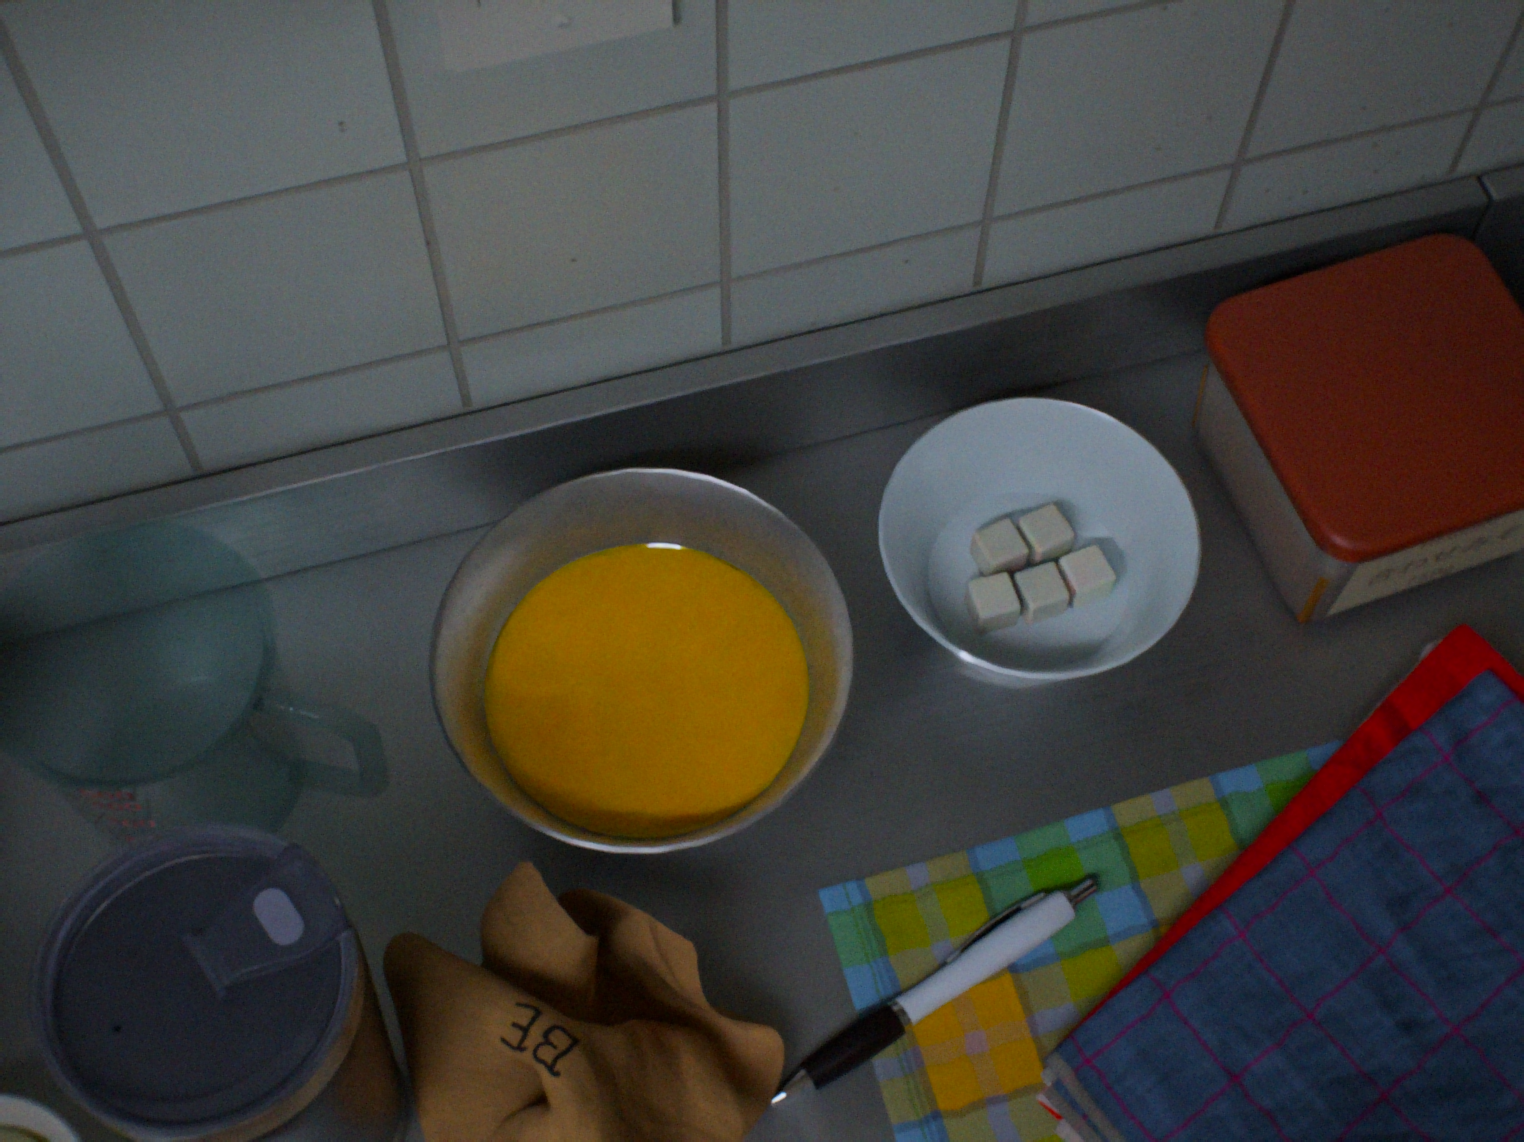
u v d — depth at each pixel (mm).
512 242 700
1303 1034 705
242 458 763
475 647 753
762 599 774
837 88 679
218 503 756
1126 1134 690
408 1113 714
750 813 708
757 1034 715
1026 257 797
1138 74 719
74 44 570
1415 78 769
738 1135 690
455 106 635
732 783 739
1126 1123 691
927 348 802
